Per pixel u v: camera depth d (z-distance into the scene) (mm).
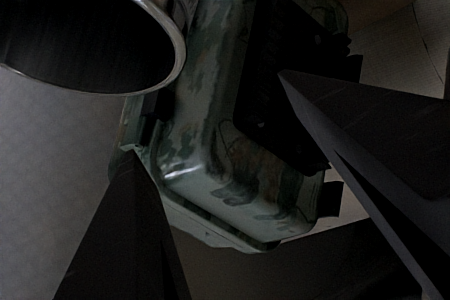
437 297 146
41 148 527
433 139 130
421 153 128
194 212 406
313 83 159
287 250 796
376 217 156
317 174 431
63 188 518
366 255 785
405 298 662
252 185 397
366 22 499
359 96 148
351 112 145
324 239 821
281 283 784
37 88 545
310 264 806
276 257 787
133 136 395
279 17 410
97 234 148
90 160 528
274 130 410
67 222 511
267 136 406
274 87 414
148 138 397
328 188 450
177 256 166
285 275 788
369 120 141
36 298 493
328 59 442
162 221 166
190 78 404
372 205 154
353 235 841
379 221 156
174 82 409
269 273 779
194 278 738
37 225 508
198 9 422
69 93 541
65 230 509
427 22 476
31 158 525
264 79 396
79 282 139
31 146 528
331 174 583
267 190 404
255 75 399
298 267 798
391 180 131
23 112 540
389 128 137
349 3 487
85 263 143
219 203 404
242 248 433
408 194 126
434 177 122
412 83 499
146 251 146
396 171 127
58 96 540
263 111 394
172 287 154
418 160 127
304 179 424
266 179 405
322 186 433
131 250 140
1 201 516
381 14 490
